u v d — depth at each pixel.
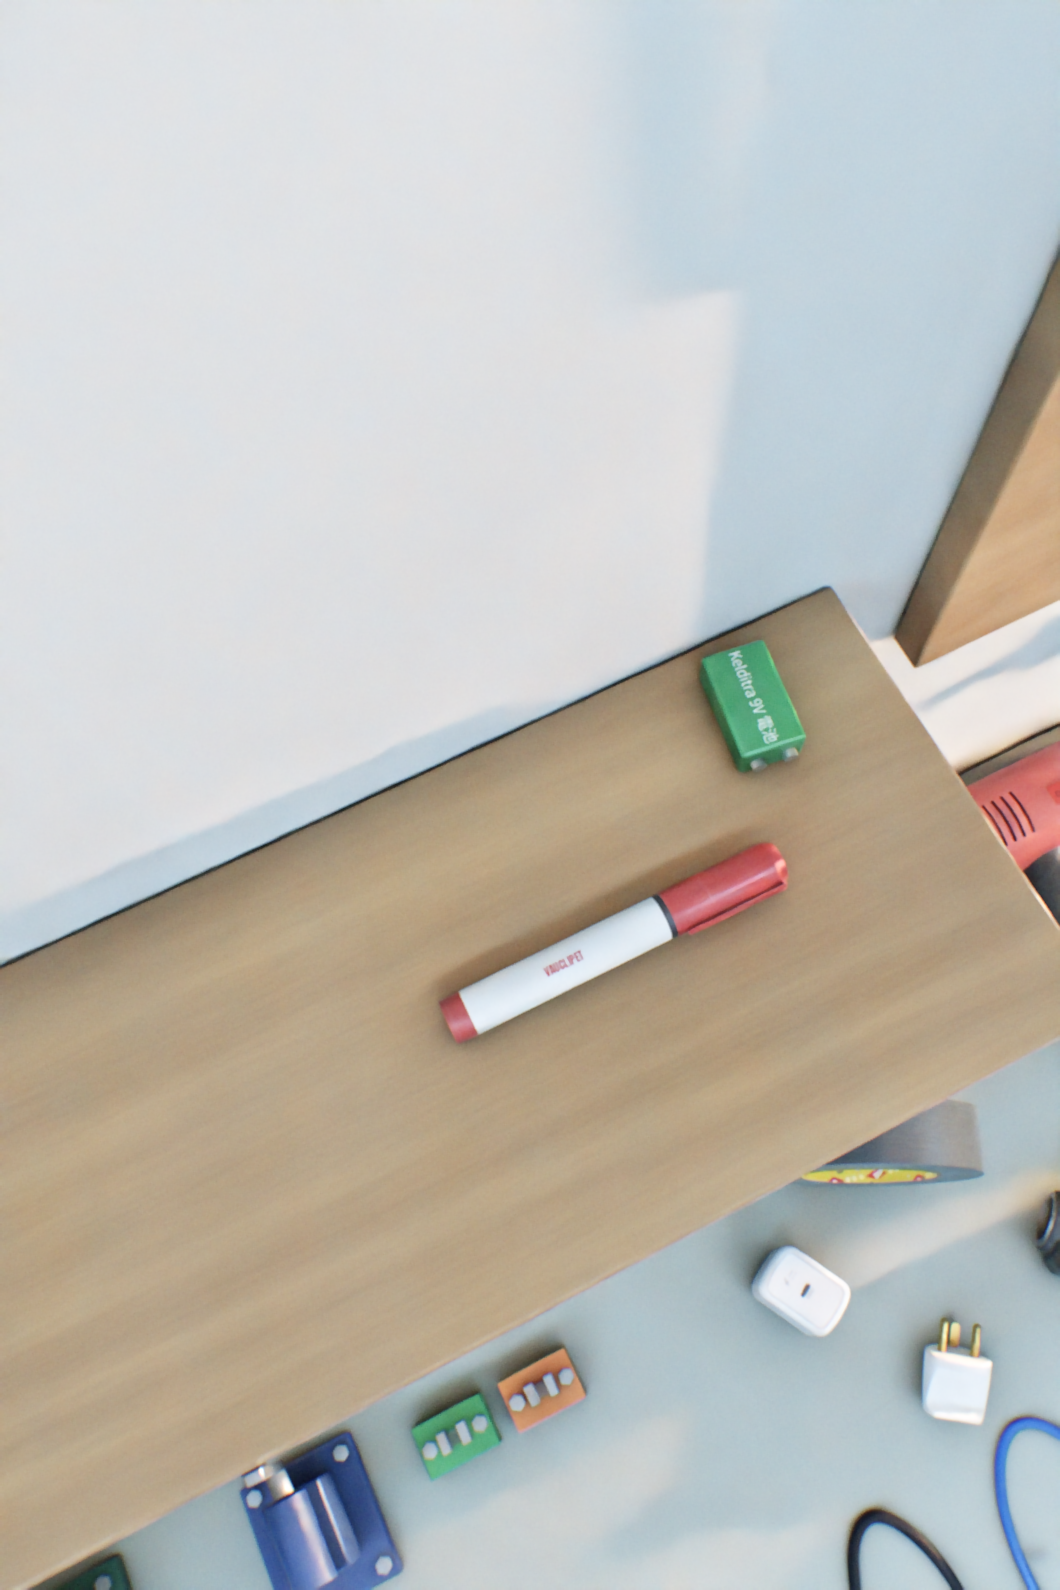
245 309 0.281
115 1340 0.445
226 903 0.502
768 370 0.392
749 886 0.482
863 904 0.495
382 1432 0.793
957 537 0.538
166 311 0.271
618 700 0.530
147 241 0.255
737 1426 0.788
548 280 0.316
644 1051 0.476
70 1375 0.441
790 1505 0.772
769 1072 0.472
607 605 0.475
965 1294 0.812
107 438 0.294
